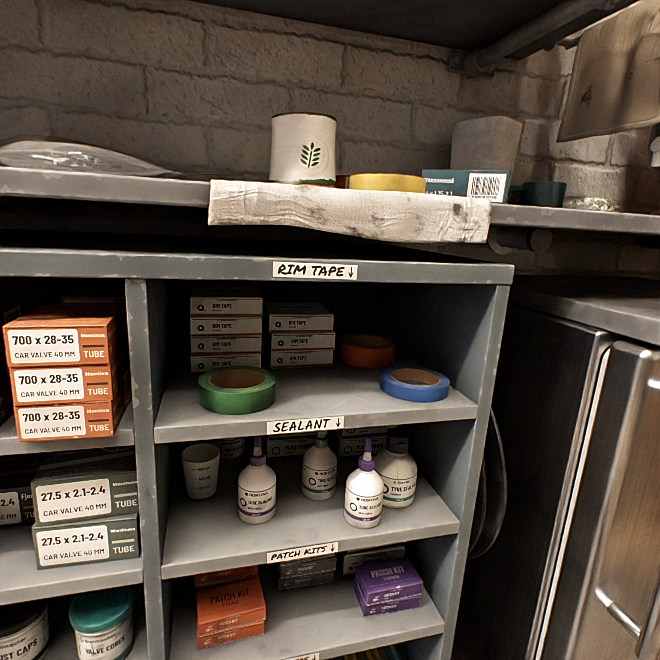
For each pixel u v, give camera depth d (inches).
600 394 20.17
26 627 19.18
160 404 18.43
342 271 16.66
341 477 24.98
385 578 23.91
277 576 25.04
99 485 17.36
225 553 18.88
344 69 28.15
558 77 32.15
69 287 26.70
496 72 30.80
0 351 15.84
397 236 16.74
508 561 26.55
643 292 26.80
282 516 21.43
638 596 21.99
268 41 26.64
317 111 28.39
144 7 24.59
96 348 14.66
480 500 22.54
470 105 30.93
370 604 23.10
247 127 27.57
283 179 20.85
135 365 15.65
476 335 20.26
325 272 16.49
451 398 20.78
